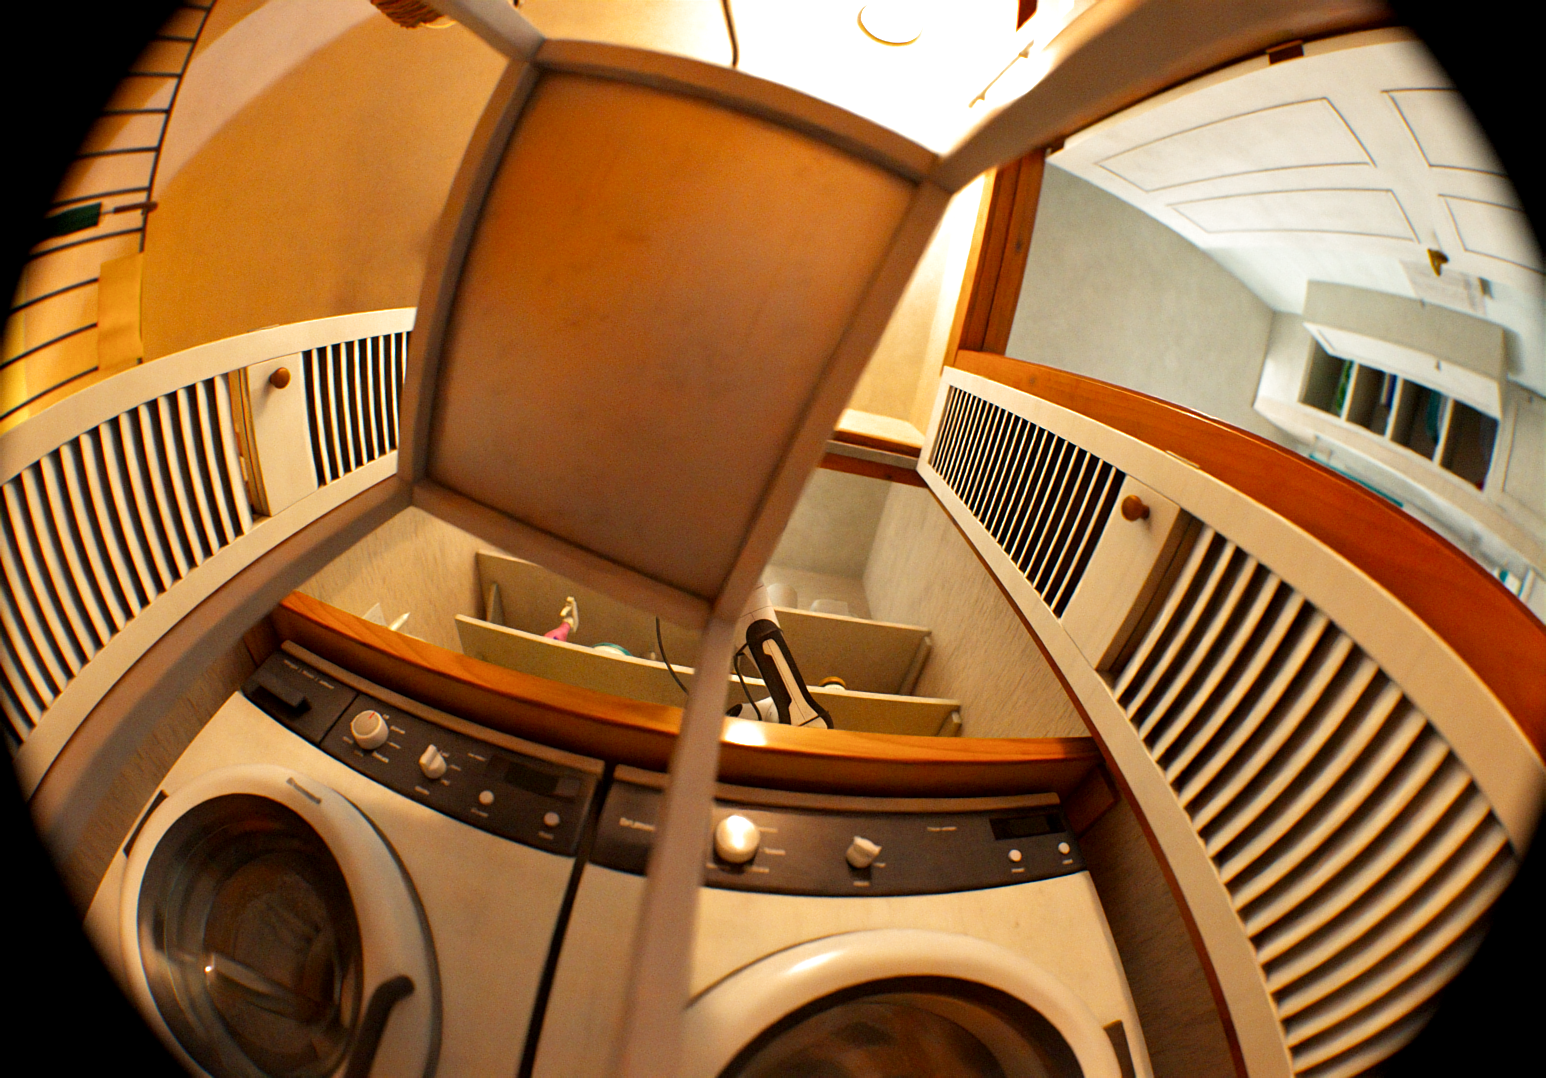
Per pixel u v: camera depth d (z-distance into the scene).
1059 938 0.318
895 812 0.482
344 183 0.607
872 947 0.292
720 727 0.300
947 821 0.468
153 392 0.145
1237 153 0.465
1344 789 0.126
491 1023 0.176
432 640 0.999
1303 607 0.234
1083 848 0.500
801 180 0.268
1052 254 1.518
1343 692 0.157
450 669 0.447
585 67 0.202
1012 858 0.415
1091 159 0.890
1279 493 0.308
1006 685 0.857
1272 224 0.625
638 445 0.360
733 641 0.387
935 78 1.192
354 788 0.313
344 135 0.518
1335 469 1.144
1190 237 1.048
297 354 0.383
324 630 0.437
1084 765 0.524
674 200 0.274
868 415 1.801
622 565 0.411
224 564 0.303
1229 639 0.298
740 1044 0.202
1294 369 1.363
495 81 0.713
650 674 0.981
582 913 0.305
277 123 0.328
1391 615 0.122
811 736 0.494
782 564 2.195
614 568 0.400
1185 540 0.396
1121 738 0.398
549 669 0.988
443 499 0.357
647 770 0.475
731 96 0.221
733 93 0.217
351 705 0.398
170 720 0.198
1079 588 0.542
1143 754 0.358
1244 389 1.683
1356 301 0.687
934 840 0.442
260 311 0.600
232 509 0.323
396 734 0.395
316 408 0.453
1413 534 0.133
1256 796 0.210
